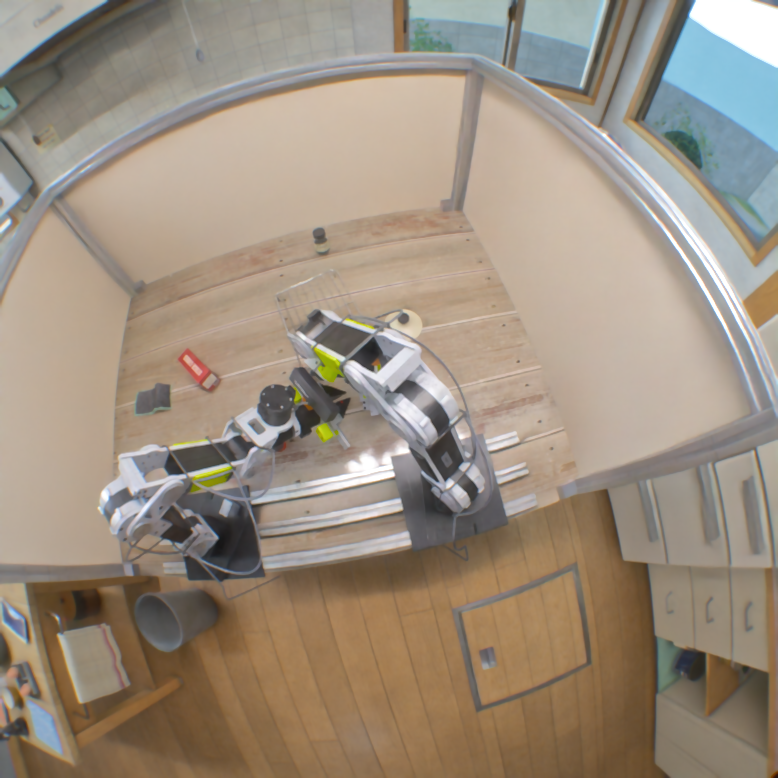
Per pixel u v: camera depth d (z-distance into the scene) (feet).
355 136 2.567
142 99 2.472
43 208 1.551
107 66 1.706
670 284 1.196
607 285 1.714
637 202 1.115
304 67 1.684
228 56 2.460
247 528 2.326
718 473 2.111
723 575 2.104
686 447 1.166
